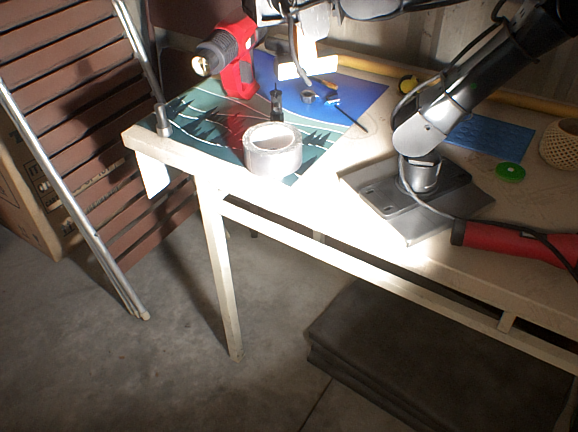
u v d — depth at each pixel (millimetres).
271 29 1409
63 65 1317
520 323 1532
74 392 1407
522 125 970
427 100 684
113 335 1546
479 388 1226
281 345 1502
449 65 685
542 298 659
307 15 631
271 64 1198
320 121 998
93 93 1365
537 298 660
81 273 1741
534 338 769
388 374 1260
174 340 1526
